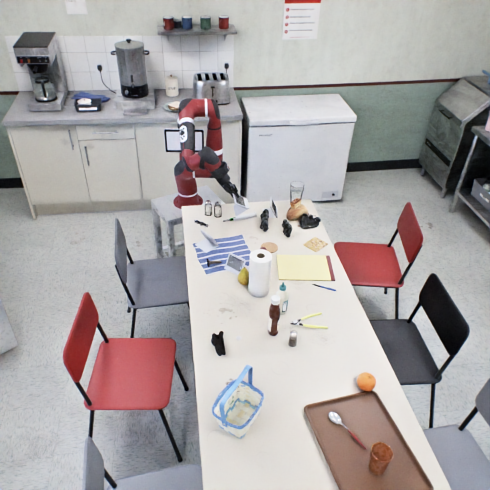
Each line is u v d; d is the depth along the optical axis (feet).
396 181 16.169
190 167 9.104
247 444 6.024
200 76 13.394
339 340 7.385
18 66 13.271
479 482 6.718
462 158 14.392
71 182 13.448
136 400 7.604
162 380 7.905
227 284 8.340
